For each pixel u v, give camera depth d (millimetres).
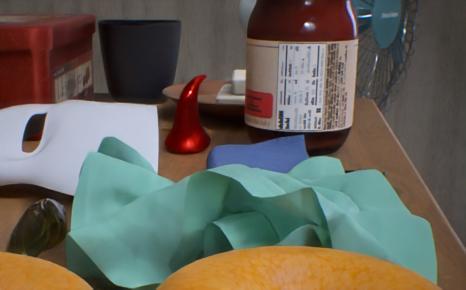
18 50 606
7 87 618
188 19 1264
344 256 250
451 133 1249
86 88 775
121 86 799
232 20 1254
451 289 331
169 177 517
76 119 470
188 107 573
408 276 233
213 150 541
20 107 513
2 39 605
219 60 1274
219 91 755
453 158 1259
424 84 1235
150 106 491
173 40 792
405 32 1122
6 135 489
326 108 554
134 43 776
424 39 1217
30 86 616
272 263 249
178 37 801
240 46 1263
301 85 548
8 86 618
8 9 1305
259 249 257
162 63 792
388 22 975
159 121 718
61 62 662
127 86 796
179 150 581
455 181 1269
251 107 576
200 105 684
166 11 1266
